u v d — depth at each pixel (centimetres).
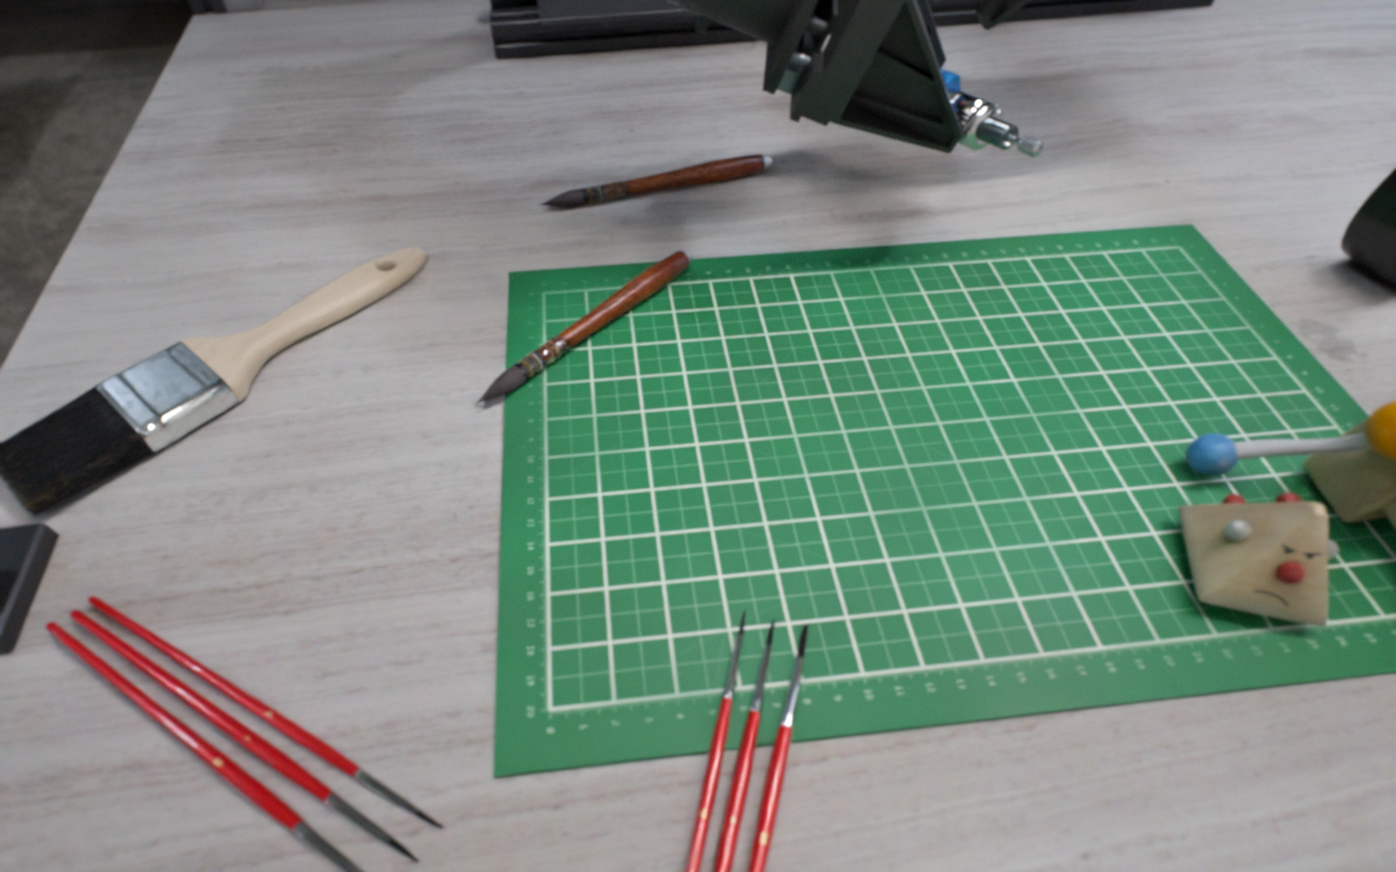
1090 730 29.0
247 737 28.0
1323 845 26.5
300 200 50.9
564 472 36.3
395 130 56.7
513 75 62.2
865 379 40.2
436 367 41.1
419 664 30.5
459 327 43.1
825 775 27.9
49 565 33.3
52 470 34.6
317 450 37.4
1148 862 26.2
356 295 43.0
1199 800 27.4
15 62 237.8
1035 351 41.6
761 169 52.5
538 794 27.5
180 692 29.0
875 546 33.8
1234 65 63.6
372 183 52.2
